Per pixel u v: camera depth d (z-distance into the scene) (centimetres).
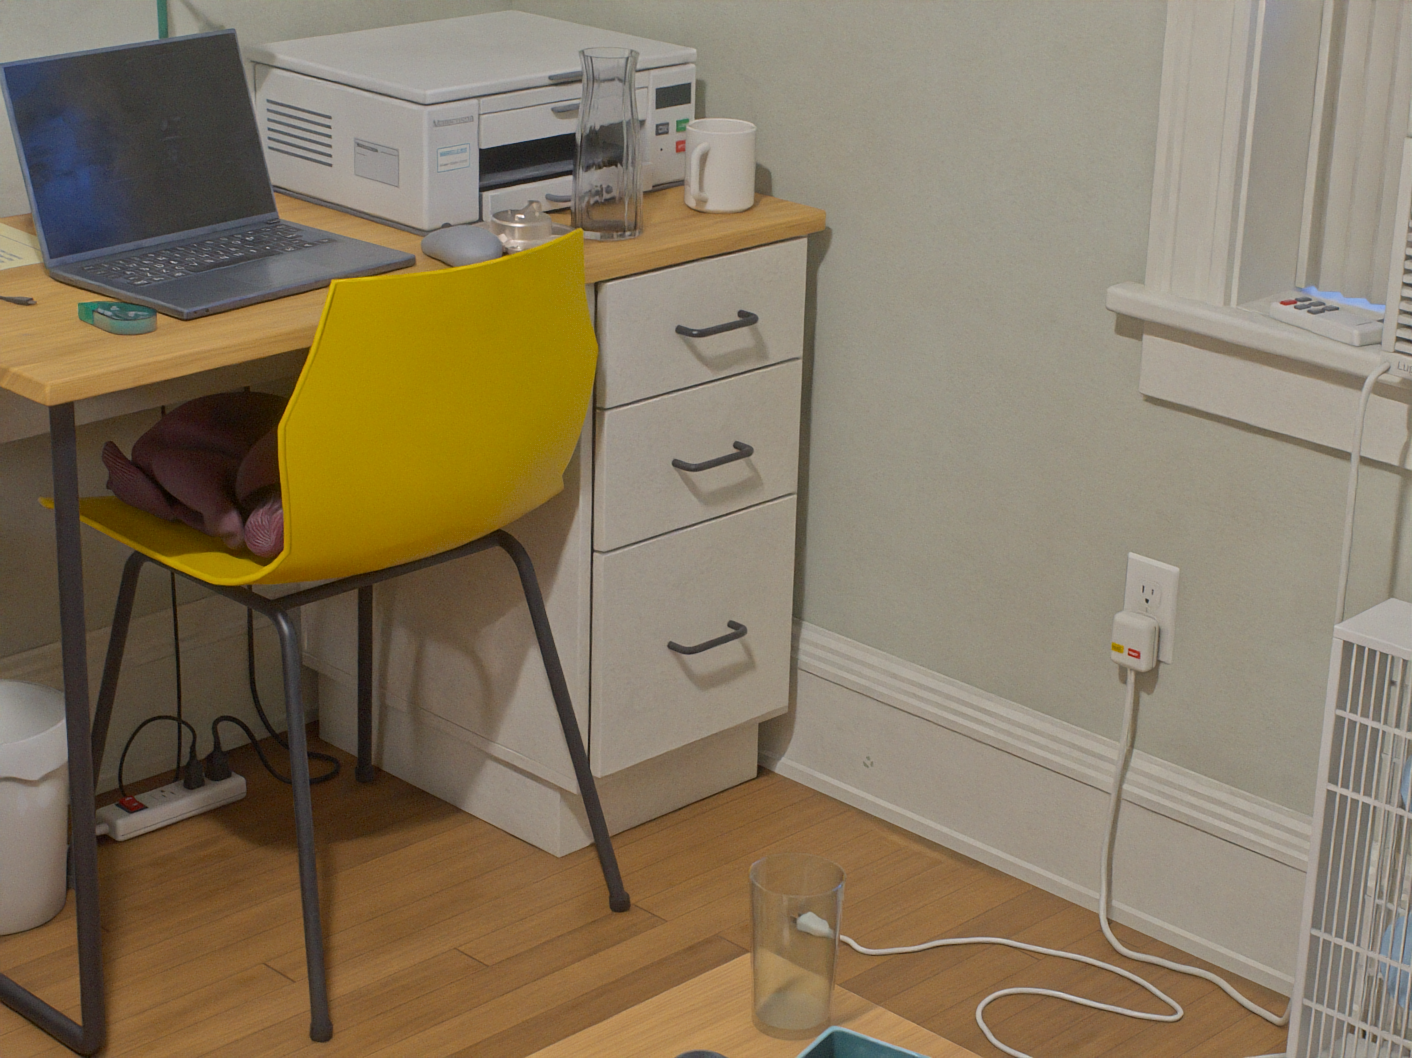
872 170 330.2
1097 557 319.5
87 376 264.0
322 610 358.9
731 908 327.1
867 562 345.2
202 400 316.1
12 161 320.6
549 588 325.9
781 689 350.2
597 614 324.0
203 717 359.8
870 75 327.1
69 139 295.9
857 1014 219.6
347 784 355.1
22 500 333.6
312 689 371.9
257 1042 296.1
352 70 318.5
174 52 306.4
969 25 315.1
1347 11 293.8
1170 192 299.3
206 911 322.7
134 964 310.8
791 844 343.0
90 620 345.3
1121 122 303.5
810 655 353.7
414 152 312.5
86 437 337.7
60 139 295.1
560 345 299.4
